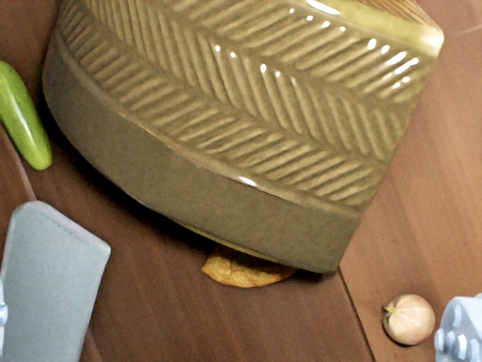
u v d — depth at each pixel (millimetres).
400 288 336
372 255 338
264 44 232
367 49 228
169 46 245
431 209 319
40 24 398
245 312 382
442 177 313
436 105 306
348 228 260
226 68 239
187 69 244
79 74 276
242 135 247
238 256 365
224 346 394
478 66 294
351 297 350
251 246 265
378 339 348
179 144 256
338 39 228
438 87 304
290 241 262
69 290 424
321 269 268
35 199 438
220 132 249
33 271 436
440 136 309
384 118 240
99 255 414
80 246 418
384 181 326
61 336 437
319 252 264
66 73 282
